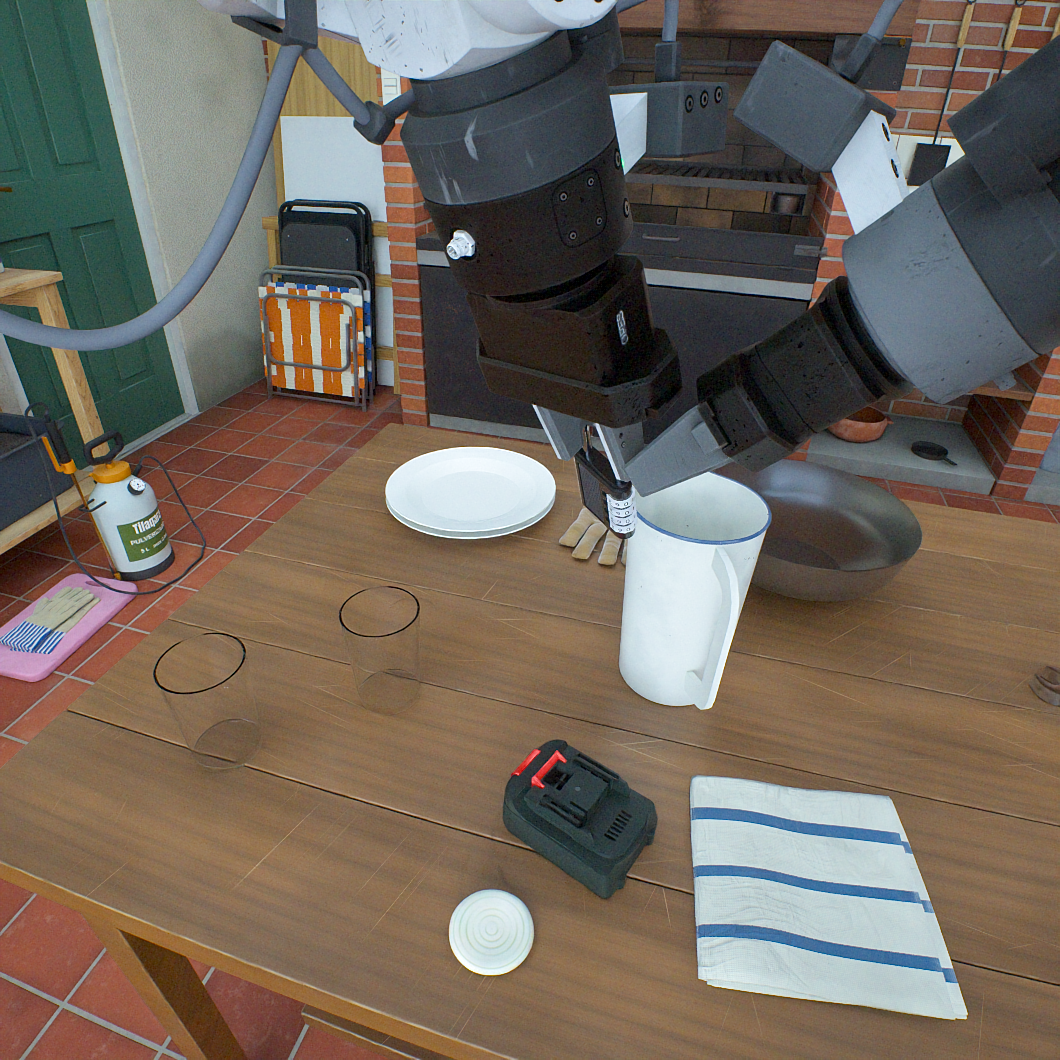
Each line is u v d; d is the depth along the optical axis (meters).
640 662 0.639
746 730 0.628
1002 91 0.215
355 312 2.915
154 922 0.464
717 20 1.927
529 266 0.278
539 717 0.637
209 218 2.899
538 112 0.239
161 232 2.662
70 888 0.481
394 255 2.597
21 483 1.851
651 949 0.460
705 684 0.567
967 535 0.927
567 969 0.448
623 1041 0.412
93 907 0.480
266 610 0.758
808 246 2.178
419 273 2.624
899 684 0.684
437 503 0.936
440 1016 0.421
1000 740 0.620
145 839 0.518
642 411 0.327
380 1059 1.004
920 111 2.463
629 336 0.319
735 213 2.738
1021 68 0.212
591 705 0.651
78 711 0.625
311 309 2.981
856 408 0.291
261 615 0.750
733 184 2.178
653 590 0.585
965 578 0.840
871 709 0.652
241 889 0.488
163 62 2.503
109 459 1.869
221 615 0.748
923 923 0.470
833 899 0.486
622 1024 0.420
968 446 2.797
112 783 0.559
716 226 2.782
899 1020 0.421
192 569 2.059
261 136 0.234
